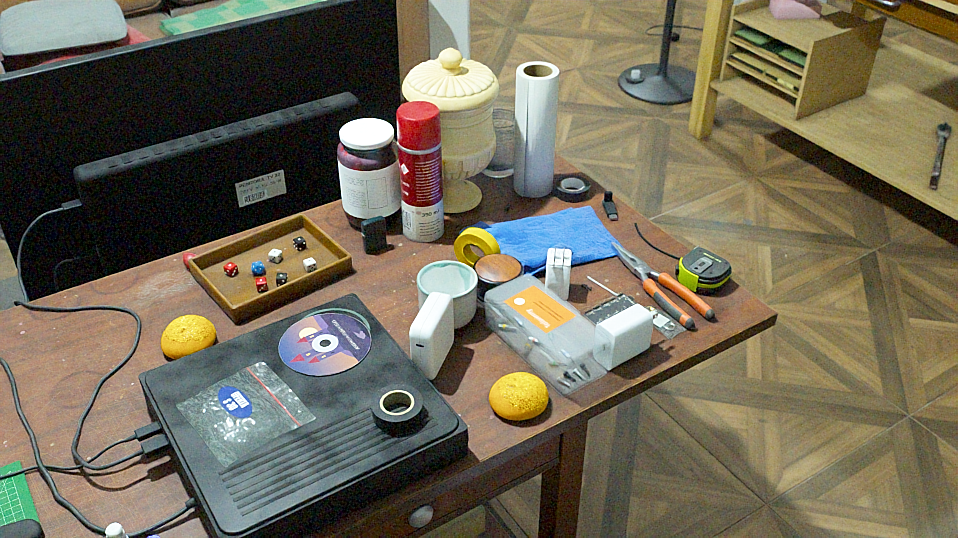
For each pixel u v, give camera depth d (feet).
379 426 3.570
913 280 8.519
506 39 12.739
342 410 3.656
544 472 4.538
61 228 5.033
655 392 7.372
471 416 3.870
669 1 10.948
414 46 9.833
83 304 4.443
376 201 4.784
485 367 4.104
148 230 5.163
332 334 4.001
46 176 4.830
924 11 7.707
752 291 8.387
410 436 3.546
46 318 4.361
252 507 3.280
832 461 6.814
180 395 3.719
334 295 4.501
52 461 3.674
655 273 4.565
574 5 13.707
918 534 6.307
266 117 5.283
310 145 5.455
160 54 4.815
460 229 4.943
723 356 7.705
